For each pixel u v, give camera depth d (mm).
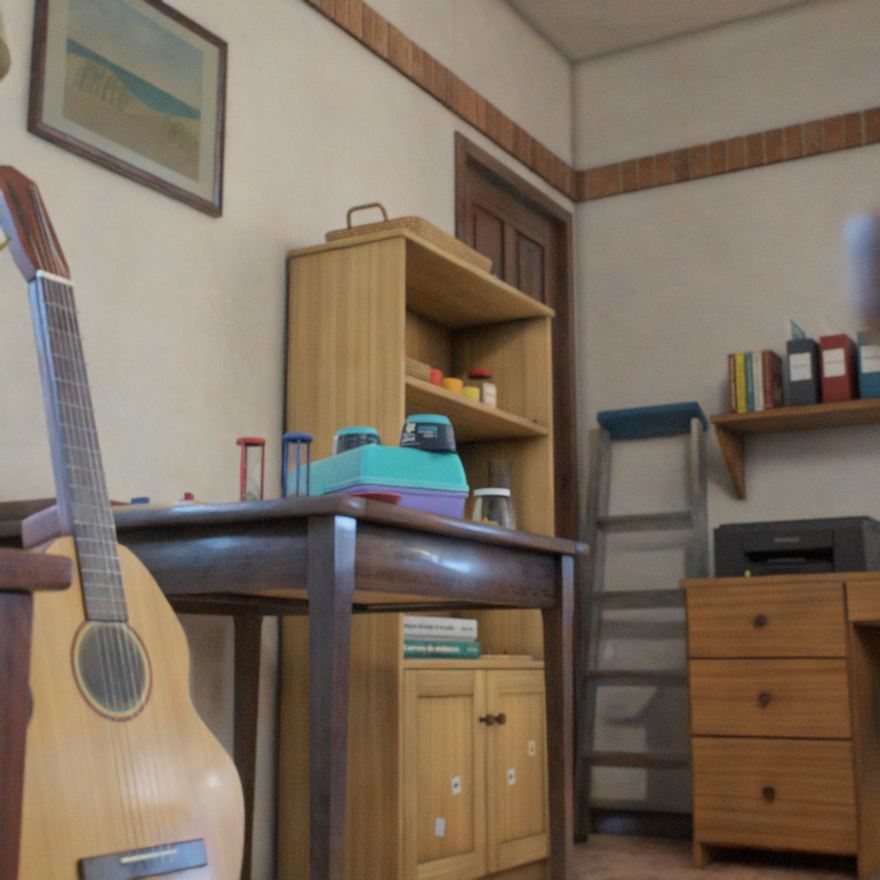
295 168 3003
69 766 1270
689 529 4045
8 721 1049
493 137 3887
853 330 3879
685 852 3618
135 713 1372
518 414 3384
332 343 2813
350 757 2626
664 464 4121
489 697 2919
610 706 4087
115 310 2444
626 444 4198
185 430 2586
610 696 4093
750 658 3344
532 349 3393
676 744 3960
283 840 2678
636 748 4023
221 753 1467
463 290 3160
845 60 4022
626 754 3757
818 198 3998
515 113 4086
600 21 4230
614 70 4436
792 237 4021
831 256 3948
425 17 3624
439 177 3609
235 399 2733
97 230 2422
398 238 2766
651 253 4258
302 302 2873
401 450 2071
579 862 3432
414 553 1836
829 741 3192
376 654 2632
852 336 3878
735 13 4179
